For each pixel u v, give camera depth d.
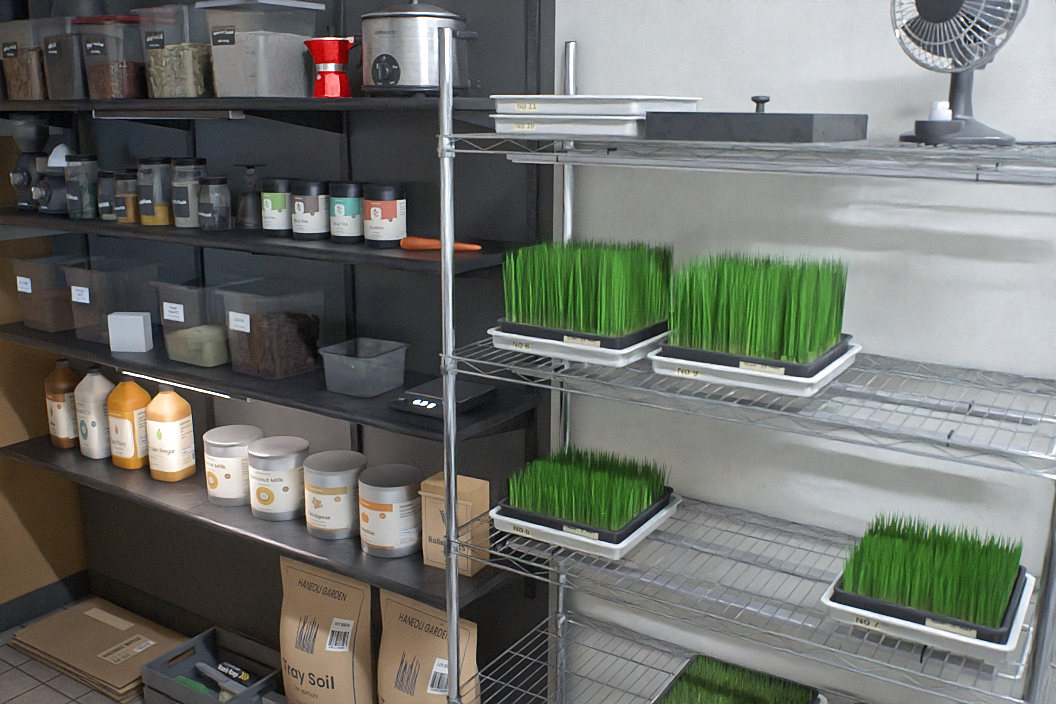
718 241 1.997
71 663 3.036
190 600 3.242
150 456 2.766
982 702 1.890
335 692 2.523
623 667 2.140
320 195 2.229
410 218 2.415
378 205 2.107
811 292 1.578
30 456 2.952
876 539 1.730
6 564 3.276
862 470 1.930
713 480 2.112
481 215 2.299
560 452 2.107
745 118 1.526
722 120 1.548
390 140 2.400
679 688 1.963
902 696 1.976
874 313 1.857
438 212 2.365
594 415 2.241
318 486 2.380
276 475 2.482
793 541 2.039
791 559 2.050
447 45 1.707
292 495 2.510
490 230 2.294
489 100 1.967
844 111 1.812
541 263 1.857
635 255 1.841
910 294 1.814
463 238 2.294
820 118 1.492
